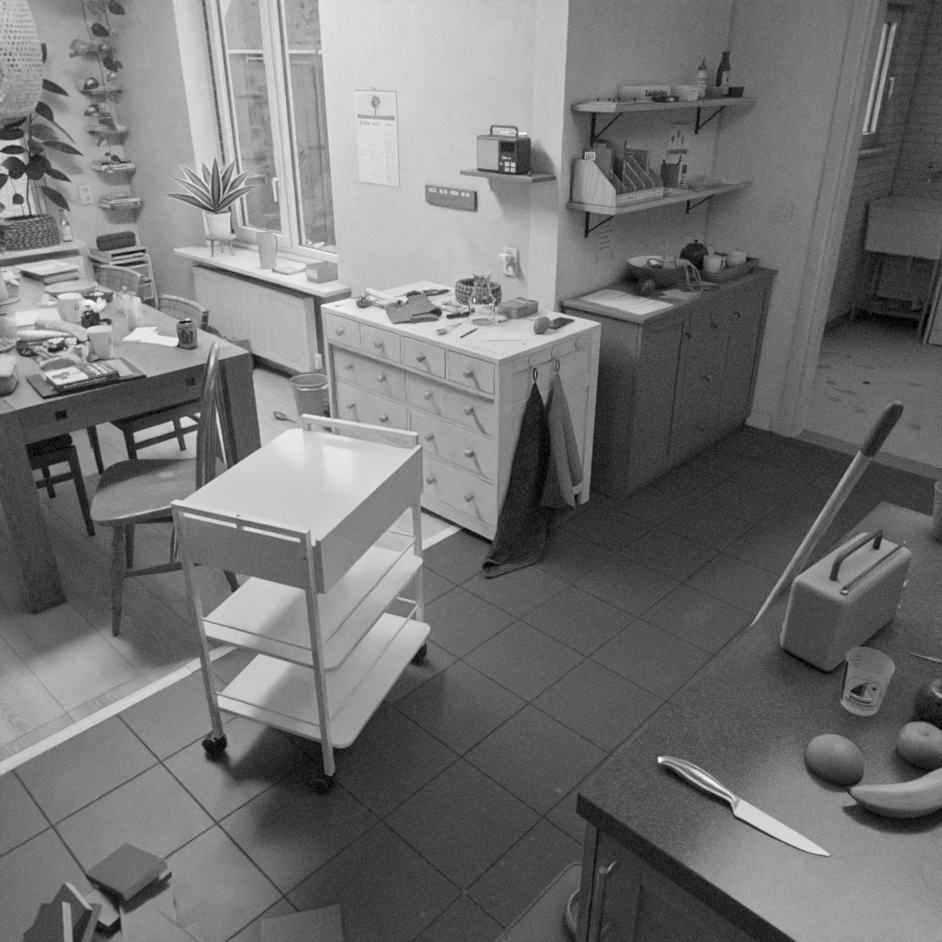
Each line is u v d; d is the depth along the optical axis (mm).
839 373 5179
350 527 1995
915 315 5803
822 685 1257
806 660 1298
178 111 5096
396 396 3434
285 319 4762
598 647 2757
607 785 1083
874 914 919
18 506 2759
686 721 1188
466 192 3640
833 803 1057
